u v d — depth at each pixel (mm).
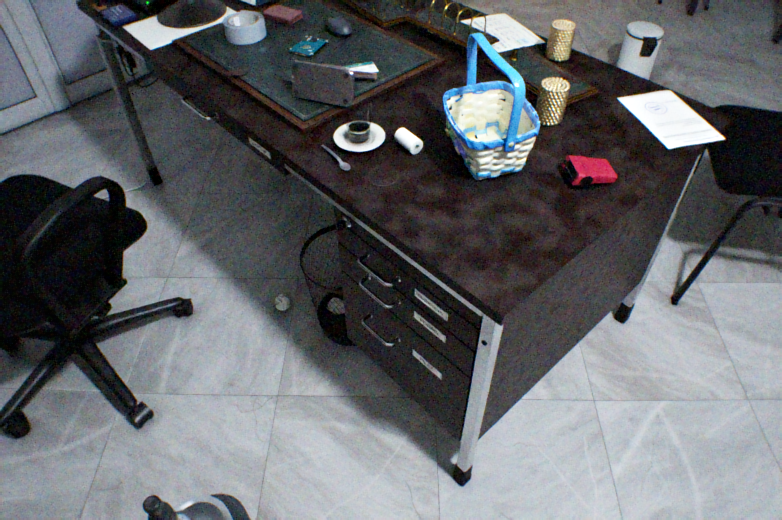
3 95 2526
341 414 1605
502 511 1416
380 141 1208
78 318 1304
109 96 2821
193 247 2073
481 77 1413
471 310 1006
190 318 1848
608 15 3408
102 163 2434
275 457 1520
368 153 1201
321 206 2224
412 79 1406
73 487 1461
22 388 1543
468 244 1009
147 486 1466
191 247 2074
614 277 1410
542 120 1254
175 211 2211
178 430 1576
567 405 1617
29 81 2568
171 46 1553
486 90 1160
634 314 1840
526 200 1090
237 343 1778
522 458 1511
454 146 1214
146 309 1737
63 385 1675
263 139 1240
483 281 948
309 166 1172
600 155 1186
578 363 1714
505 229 1035
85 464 1505
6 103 2552
